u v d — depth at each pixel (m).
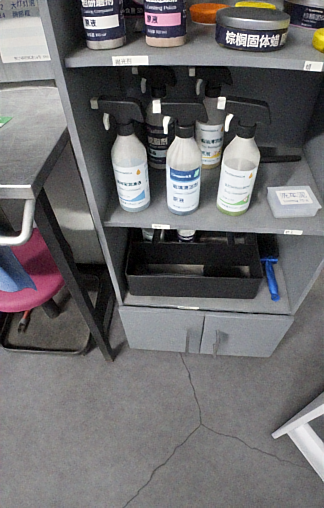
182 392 1.086
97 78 0.555
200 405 1.054
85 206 1.142
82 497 0.870
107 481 0.902
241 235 1.031
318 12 0.468
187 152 0.815
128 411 1.047
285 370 1.124
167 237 1.049
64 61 0.403
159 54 0.391
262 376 1.113
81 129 0.494
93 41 0.405
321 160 0.686
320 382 1.086
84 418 1.032
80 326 1.185
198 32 0.468
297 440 0.817
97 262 1.415
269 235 0.992
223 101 0.494
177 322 0.920
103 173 0.634
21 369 1.148
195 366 1.147
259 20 0.360
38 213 0.559
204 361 1.159
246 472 0.909
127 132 0.537
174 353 1.182
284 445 0.955
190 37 0.447
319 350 1.168
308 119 0.754
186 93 0.735
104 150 0.632
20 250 0.978
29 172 0.504
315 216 0.643
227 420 1.018
